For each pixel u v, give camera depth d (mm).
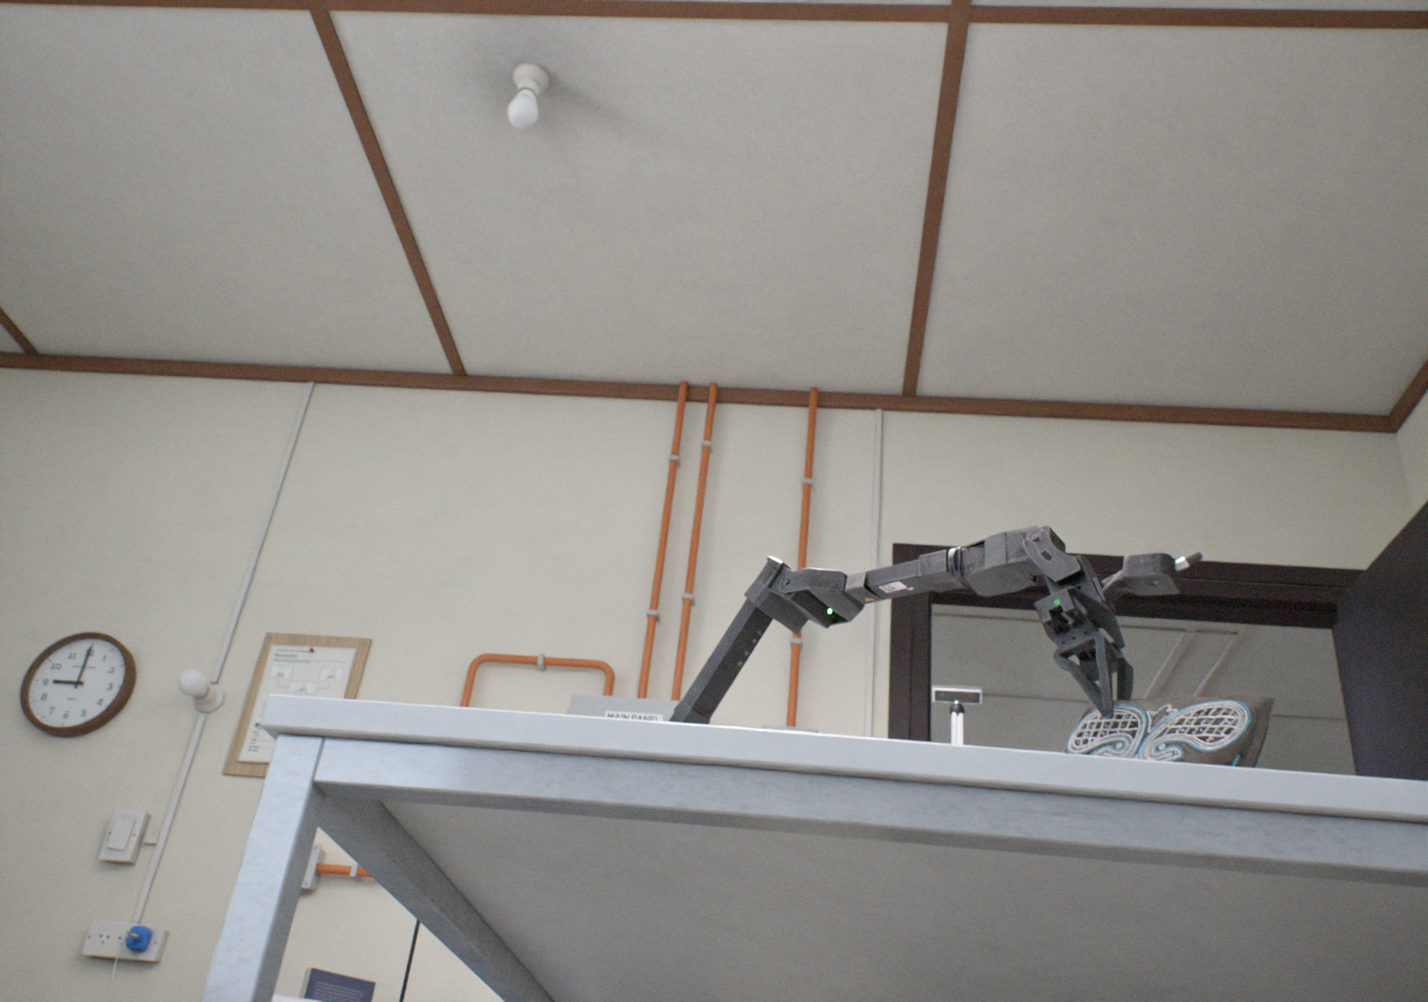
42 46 2627
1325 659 4485
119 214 3055
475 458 3361
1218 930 1079
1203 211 2709
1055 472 3241
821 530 3190
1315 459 3219
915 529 3177
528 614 3112
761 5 2361
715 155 2700
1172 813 811
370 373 3500
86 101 2747
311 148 2802
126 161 2895
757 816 822
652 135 2669
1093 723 1241
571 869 1116
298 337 3414
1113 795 815
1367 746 2783
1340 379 3148
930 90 2501
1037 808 816
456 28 2483
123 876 2831
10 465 3430
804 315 3126
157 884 2817
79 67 2666
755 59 2476
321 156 2820
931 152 2637
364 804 949
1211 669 4639
